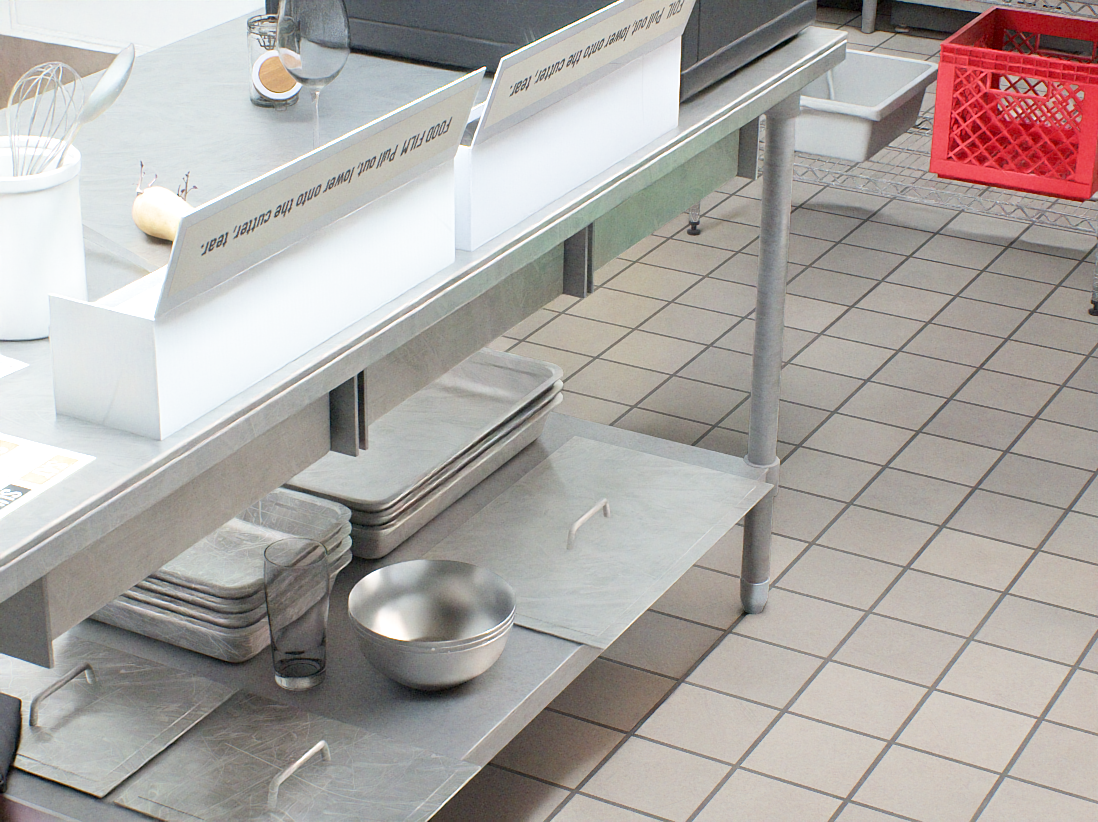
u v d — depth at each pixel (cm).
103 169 262.2
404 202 226.1
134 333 195.6
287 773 260.6
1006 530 377.1
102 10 535.7
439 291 232.4
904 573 363.6
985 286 473.6
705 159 301.8
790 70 302.3
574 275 273.5
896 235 499.6
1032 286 473.9
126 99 285.9
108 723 274.9
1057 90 453.7
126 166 263.2
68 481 191.6
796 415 416.1
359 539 310.7
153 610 287.6
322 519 301.5
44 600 194.4
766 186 323.4
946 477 394.3
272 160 265.8
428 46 297.9
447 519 324.3
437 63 300.7
